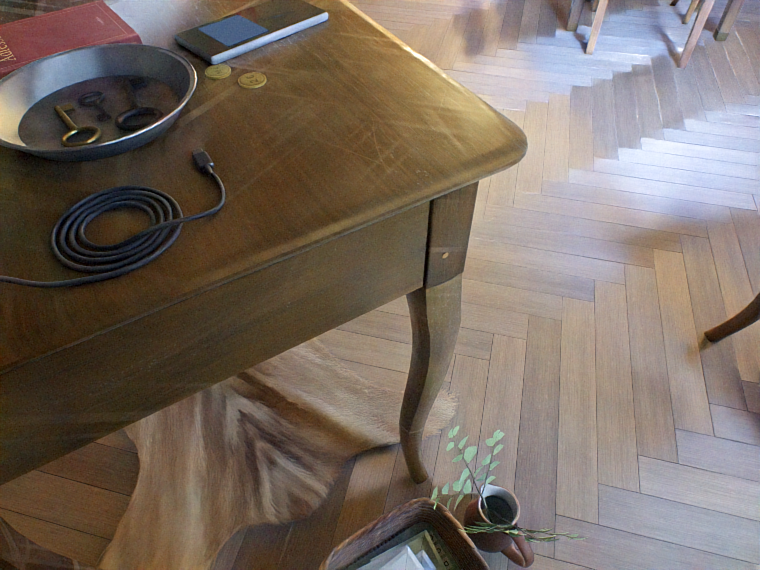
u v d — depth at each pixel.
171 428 1.068
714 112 1.868
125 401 0.421
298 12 0.566
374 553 0.908
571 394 1.132
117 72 0.485
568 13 2.423
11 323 0.304
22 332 0.300
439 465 1.030
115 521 0.962
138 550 0.921
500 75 2.044
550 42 2.229
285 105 0.459
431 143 0.421
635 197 1.562
